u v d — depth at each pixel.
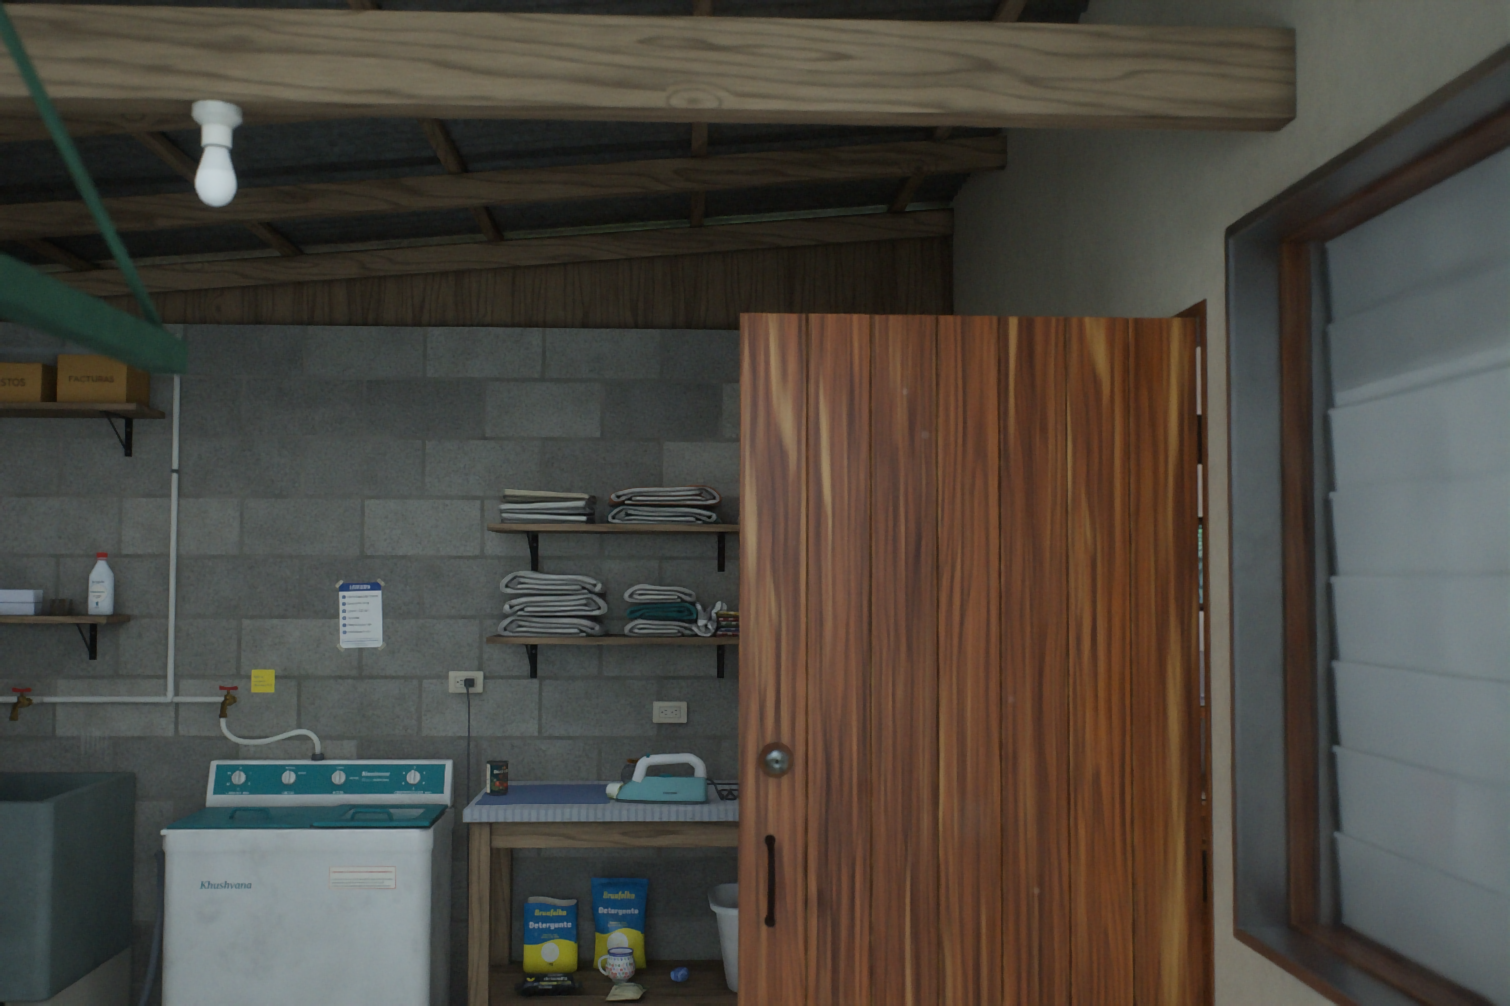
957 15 3.283
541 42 2.114
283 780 4.582
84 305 1.356
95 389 4.556
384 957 4.194
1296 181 2.158
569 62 2.114
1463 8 1.694
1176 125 2.193
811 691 2.500
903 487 2.523
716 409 4.847
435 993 4.331
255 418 4.782
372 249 4.884
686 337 4.854
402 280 4.883
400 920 4.201
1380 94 1.896
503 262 4.878
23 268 1.231
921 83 2.134
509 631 4.539
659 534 4.818
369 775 4.614
